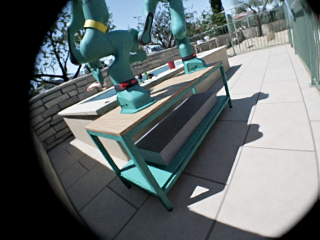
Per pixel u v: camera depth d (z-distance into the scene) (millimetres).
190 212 616
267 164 714
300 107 1047
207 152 959
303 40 1510
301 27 1515
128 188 865
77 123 1518
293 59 2306
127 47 655
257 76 2078
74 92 2509
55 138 2206
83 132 1555
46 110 2103
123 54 638
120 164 1147
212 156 910
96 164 1260
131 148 500
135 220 647
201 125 1016
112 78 651
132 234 578
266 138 891
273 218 474
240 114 1266
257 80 1925
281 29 11557
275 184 600
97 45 562
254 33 12920
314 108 969
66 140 2288
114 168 797
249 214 525
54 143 2182
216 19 13146
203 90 2125
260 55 3548
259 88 1655
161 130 923
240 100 1526
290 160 680
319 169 564
